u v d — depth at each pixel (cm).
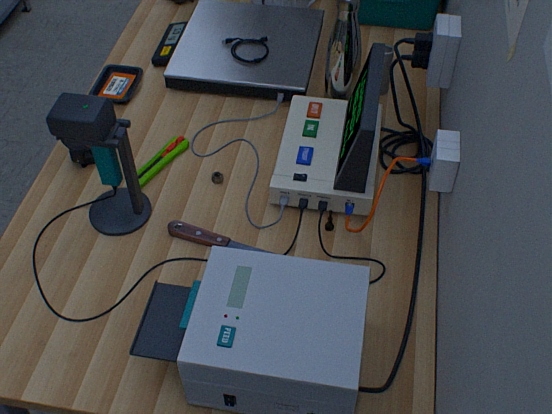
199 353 83.5
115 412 92.3
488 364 63.6
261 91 136.1
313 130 123.1
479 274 73.6
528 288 53.0
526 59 64.1
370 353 98.0
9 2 312.9
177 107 137.1
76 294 105.8
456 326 84.1
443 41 118.1
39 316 103.1
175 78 138.2
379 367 96.4
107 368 96.9
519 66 66.8
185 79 137.4
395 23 154.5
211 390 87.3
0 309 104.1
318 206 113.4
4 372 96.7
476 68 95.1
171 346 91.8
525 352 51.5
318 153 119.6
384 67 133.5
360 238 112.8
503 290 61.3
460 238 89.9
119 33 315.3
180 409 92.5
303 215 116.5
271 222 115.5
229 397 87.2
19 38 313.6
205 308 88.0
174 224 113.4
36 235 114.2
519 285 55.9
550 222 49.3
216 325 86.2
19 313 103.5
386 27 156.0
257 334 85.2
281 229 114.4
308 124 124.3
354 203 113.5
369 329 100.7
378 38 153.0
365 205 113.3
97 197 119.0
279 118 134.3
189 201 119.1
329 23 157.5
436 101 137.3
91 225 115.6
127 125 103.8
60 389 94.7
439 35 117.4
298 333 85.2
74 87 287.6
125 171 107.2
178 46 143.9
